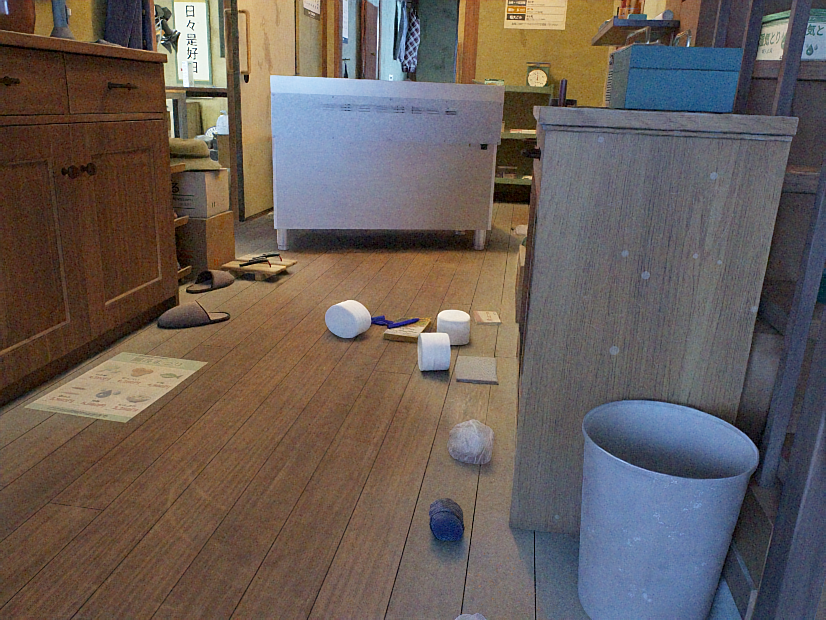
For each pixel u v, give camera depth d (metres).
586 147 0.961
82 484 1.233
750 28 1.239
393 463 1.347
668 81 0.960
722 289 0.987
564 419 1.085
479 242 3.313
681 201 0.961
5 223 1.442
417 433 1.472
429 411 1.578
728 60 0.940
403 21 7.396
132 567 1.025
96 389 1.622
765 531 0.933
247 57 3.537
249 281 2.607
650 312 1.014
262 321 2.155
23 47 1.459
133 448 1.364
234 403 1.579
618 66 1.080
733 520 0.863
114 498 1.195
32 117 1.493
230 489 1.236
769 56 1.441
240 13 3.513
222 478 1.271
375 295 2.489
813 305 0.919
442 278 2.765
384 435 1.457
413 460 1.361
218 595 0.975
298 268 2.832
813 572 0.855
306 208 3.099
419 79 8.483
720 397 1.034
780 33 1.402
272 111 2.900
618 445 1.025
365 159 3.080
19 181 1.472
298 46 4.415
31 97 1.484
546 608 0.975
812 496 0.826
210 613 0.941
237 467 1.310
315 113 2.934
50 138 1.555
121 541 1.083
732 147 0.930
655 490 0.828
